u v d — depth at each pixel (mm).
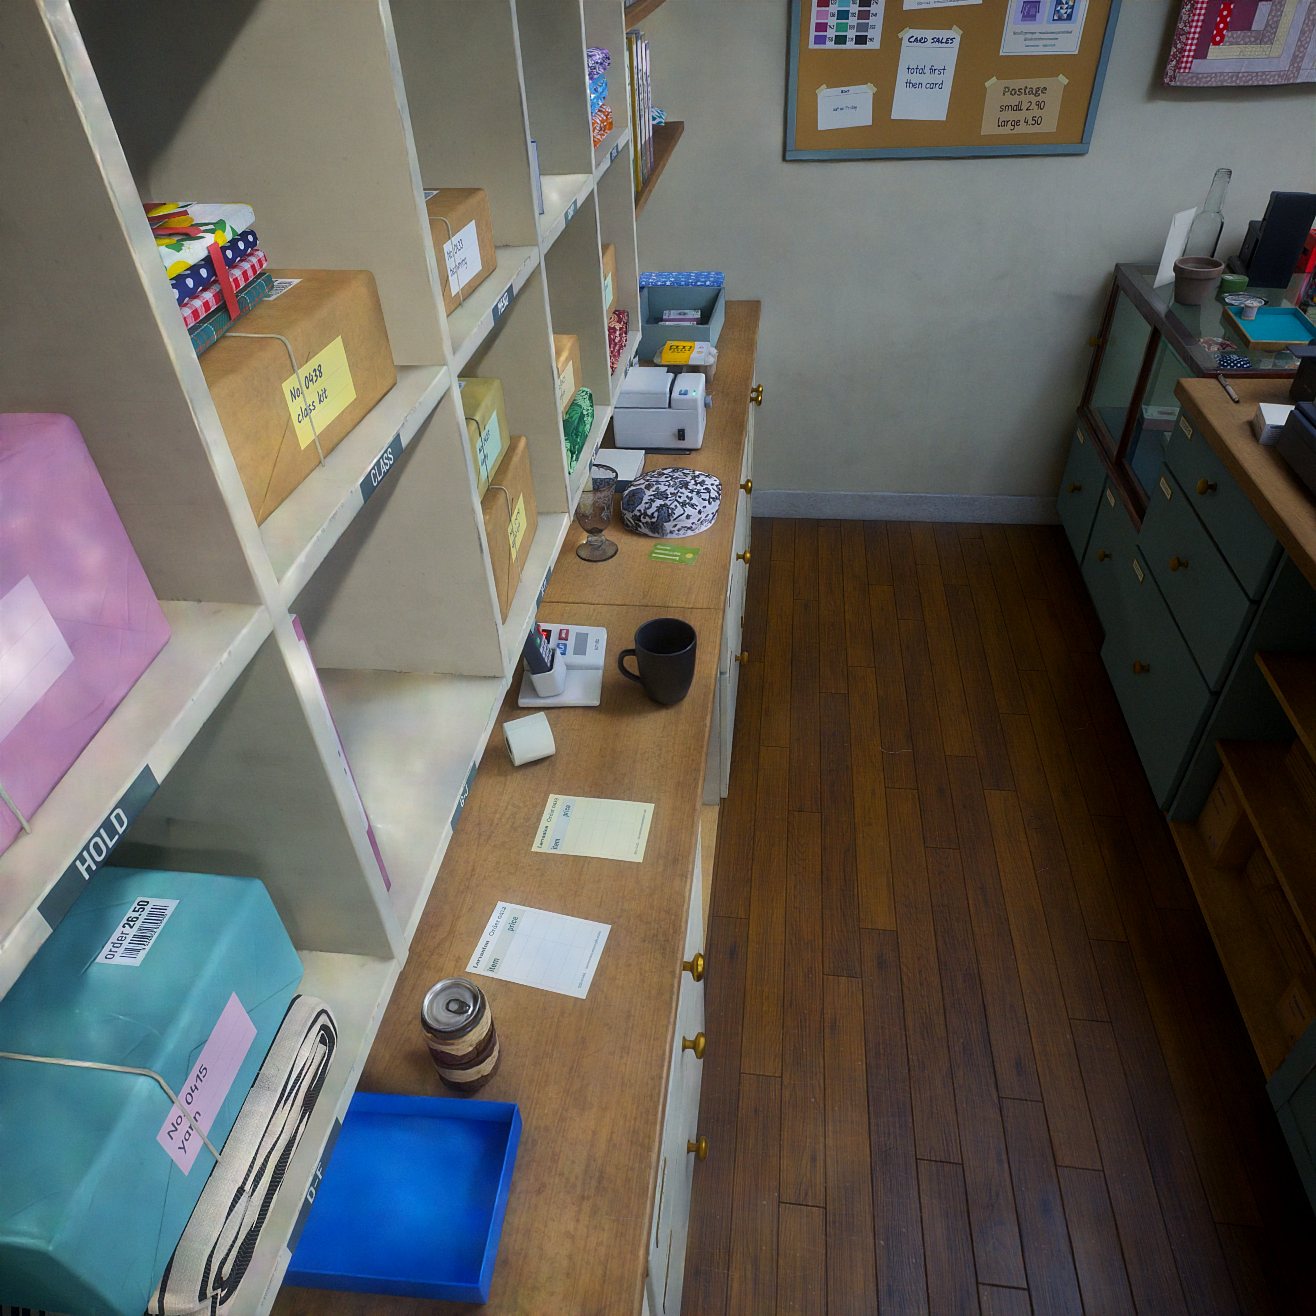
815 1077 1848
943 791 2413
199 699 413
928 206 2798
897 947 2065
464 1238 831
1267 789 1903
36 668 353
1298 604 1794
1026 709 2637
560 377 1140
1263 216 2538
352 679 887
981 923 2104
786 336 3092
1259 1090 1793
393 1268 815
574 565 1671
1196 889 2039
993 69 2557
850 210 2832
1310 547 1614
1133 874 2189
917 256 2889
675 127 2383
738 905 2169
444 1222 842
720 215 2887
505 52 825
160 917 499
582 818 1208
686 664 1311
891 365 3108
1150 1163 1701
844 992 1987
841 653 2865
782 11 2548
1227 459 1911
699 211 2888
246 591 458
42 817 357
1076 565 3175
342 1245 831
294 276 611
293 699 501
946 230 2833
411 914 677
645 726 1338
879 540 3350
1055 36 2495
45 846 346
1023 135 2644
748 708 2691
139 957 480
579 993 1015
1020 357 3039
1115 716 2600
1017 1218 1640
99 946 487
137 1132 423
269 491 520
